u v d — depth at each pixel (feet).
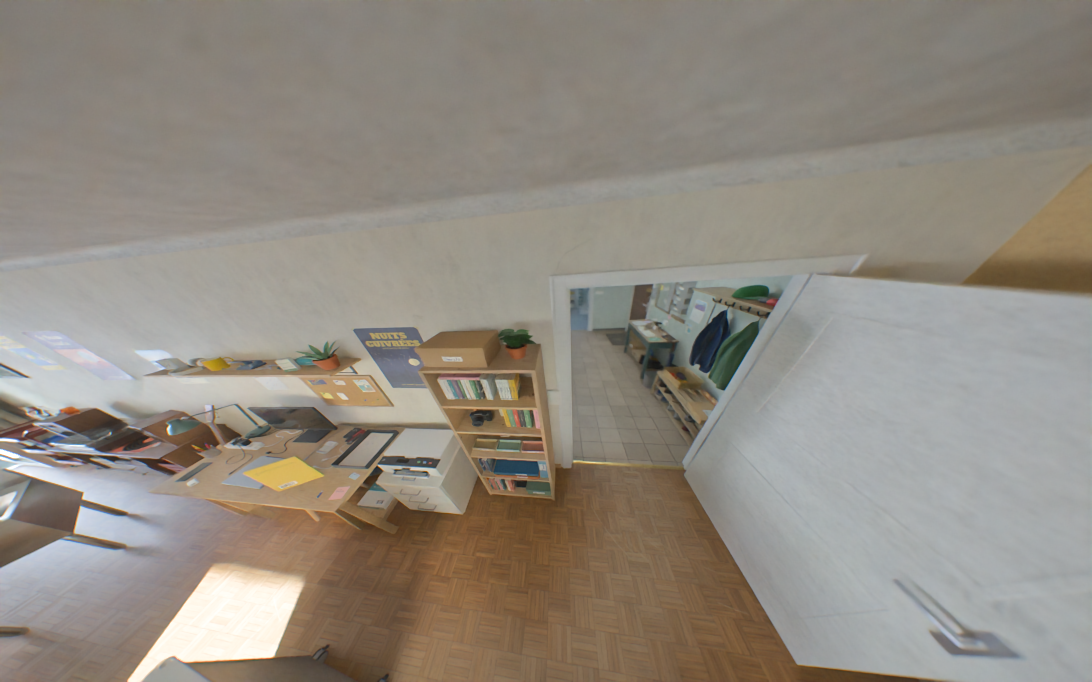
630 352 11.815
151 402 6.723
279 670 2.839
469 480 5.758
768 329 3.468
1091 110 1.622
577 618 3.766
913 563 2.044
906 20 0.766
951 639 1.753
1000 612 1.643
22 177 1.278
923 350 1.911
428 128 1.146
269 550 5.067
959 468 1.774
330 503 4.012
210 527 5.646
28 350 5.664
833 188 2.217
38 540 4.469
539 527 5.060
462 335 3.403
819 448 2.733
